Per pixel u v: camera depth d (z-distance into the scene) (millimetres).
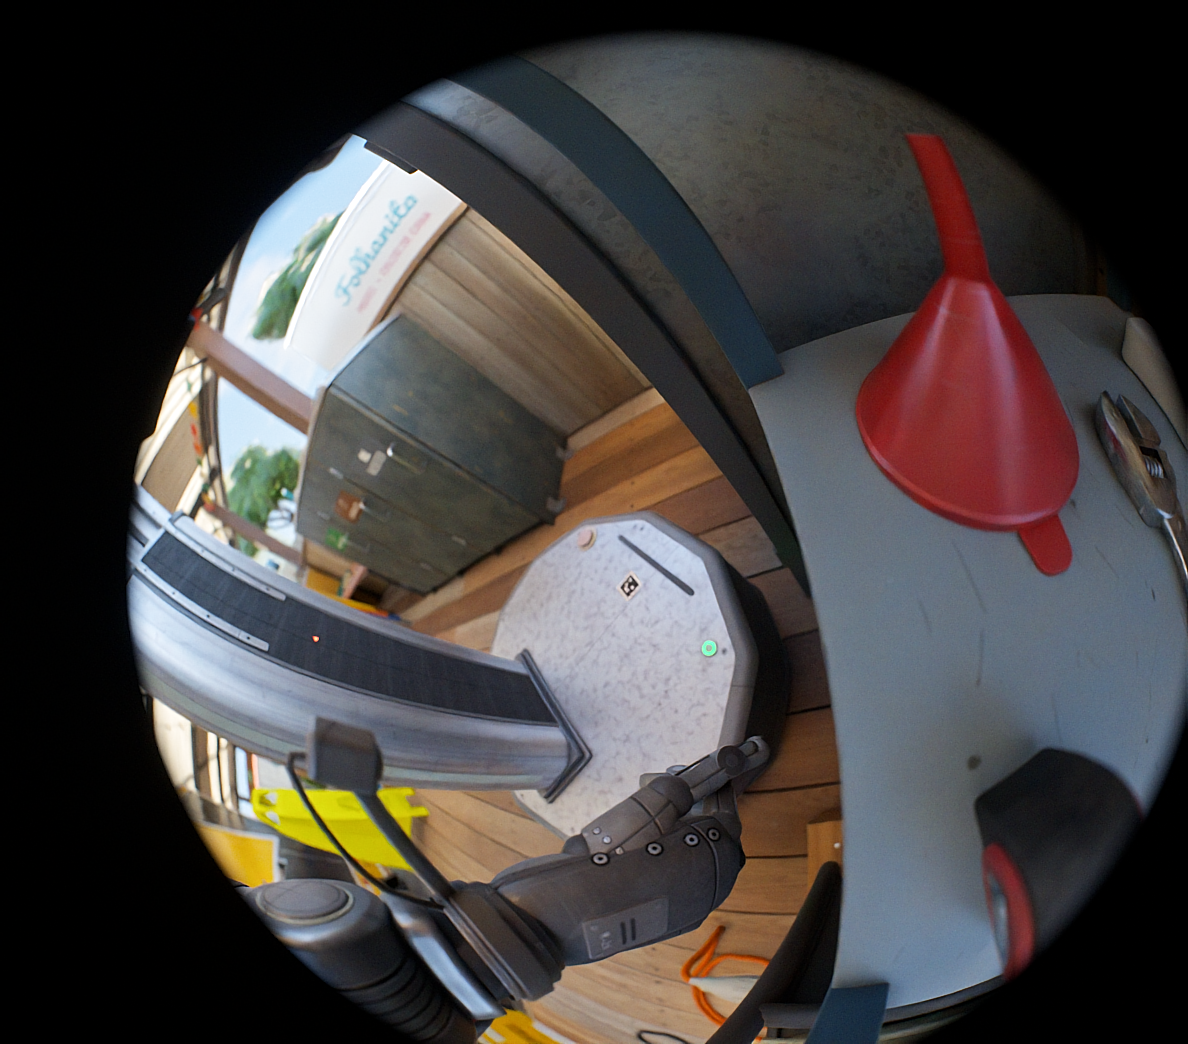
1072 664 52
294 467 5847
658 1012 298
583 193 103
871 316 174
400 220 1075
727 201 112
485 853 791
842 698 100
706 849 120
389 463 768
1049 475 63
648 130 66
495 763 343
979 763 63
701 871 113
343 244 931
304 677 188
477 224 518
